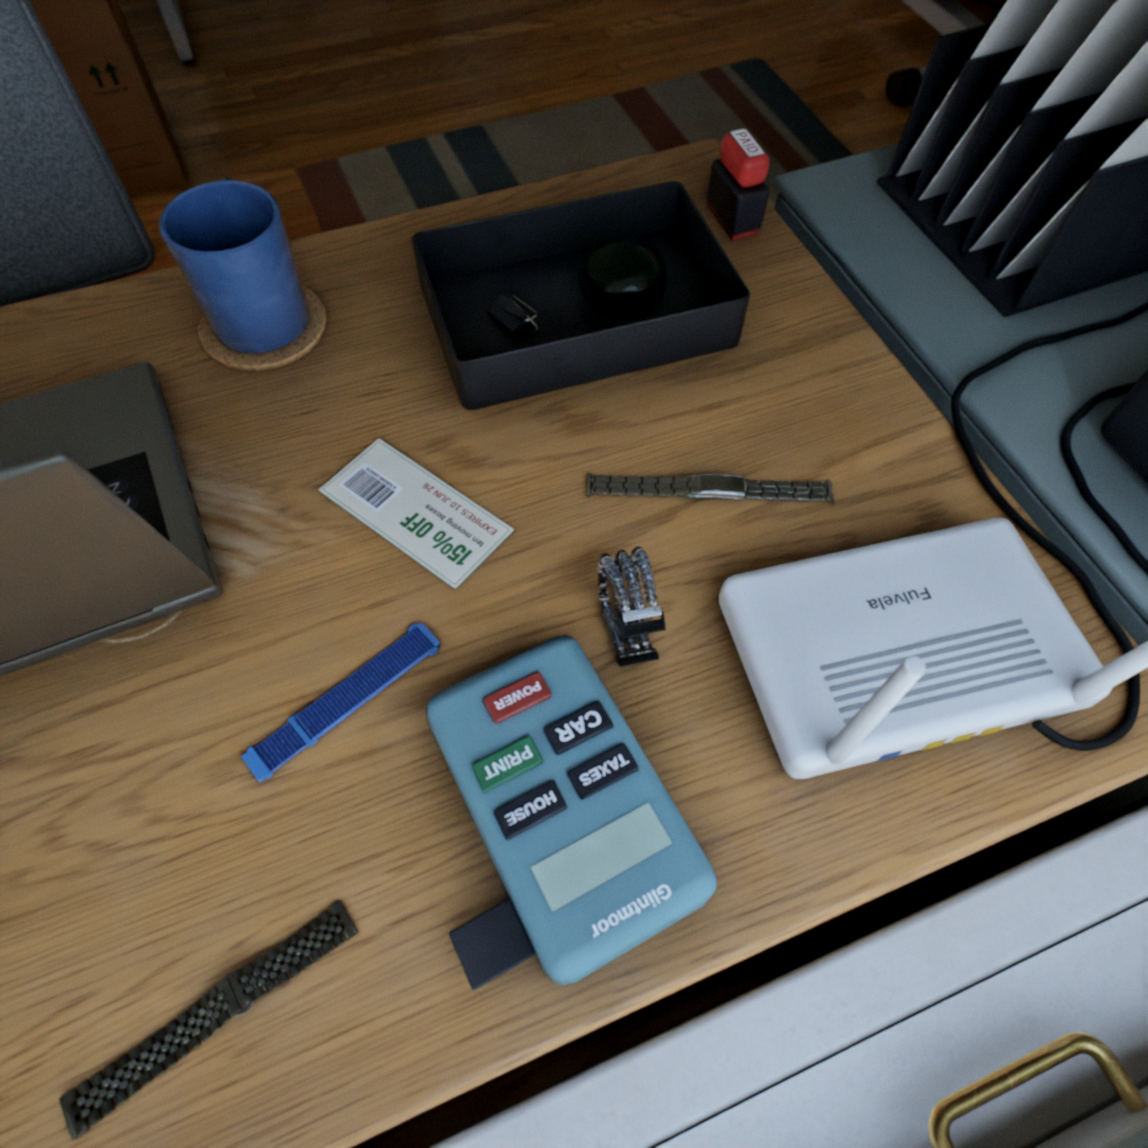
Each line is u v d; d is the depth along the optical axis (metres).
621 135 2.069
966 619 0.510
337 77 2.191
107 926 0.450
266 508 0.590
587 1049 1.067
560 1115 0.451
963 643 0.502
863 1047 0.469
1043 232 0.686
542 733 0.467
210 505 0.591
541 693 0.477
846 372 0.664
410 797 0.486
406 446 0.620
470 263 0.708
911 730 0.474
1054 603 0.516
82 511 0.373
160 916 0.453
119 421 0.610
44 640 0.498
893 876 0.467
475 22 2.337
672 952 0.446
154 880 0.462
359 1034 0.425
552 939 0.414
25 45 0.890
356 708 0.513
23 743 0.501
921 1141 0.447
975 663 0.495
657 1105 0.453
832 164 0.835
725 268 0.664
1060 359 0.700
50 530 0.377
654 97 2.154
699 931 0.451
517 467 0.612
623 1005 0.433
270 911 0.454
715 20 2.356
